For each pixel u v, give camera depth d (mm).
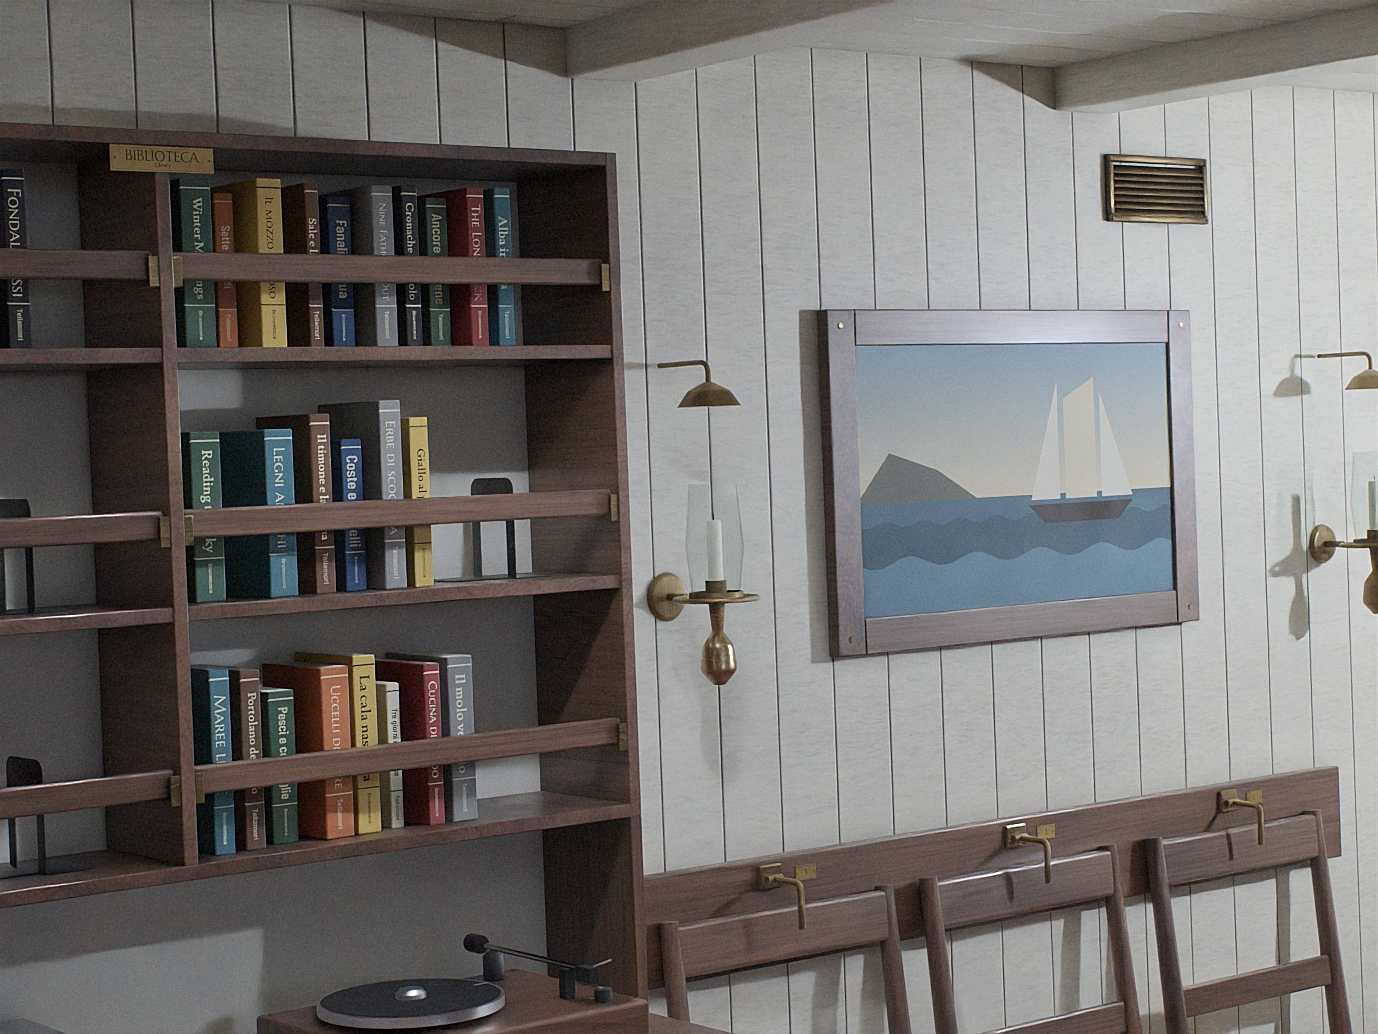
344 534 3239
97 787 2985
